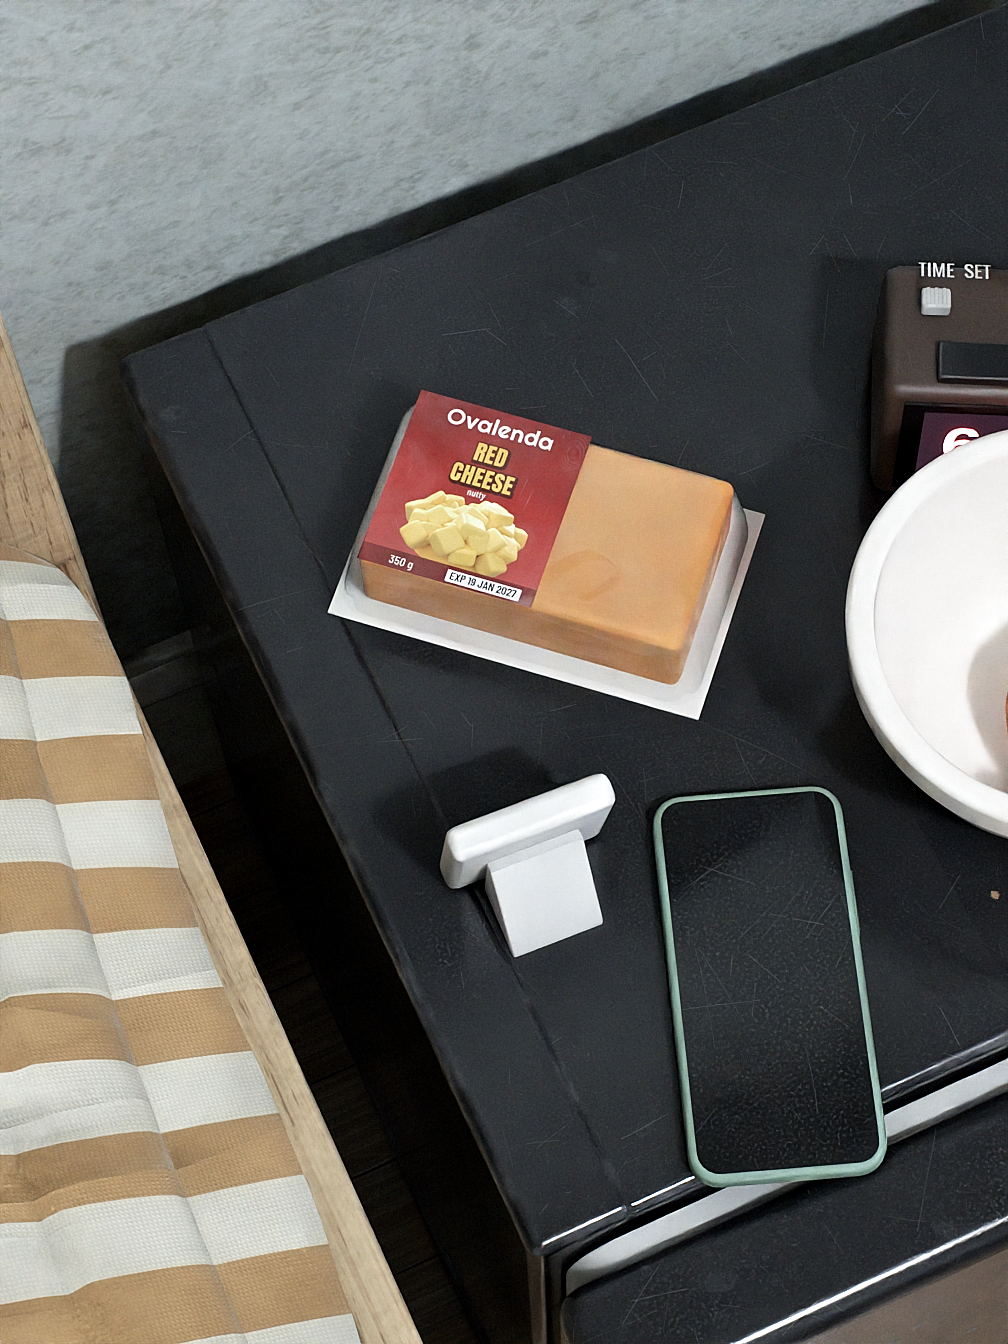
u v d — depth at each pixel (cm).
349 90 122.3
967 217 123.9
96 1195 97.4
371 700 115.6
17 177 117.8
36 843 104.0
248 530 118.7
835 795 113.6
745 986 109.6
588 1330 106.1
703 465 119.5
